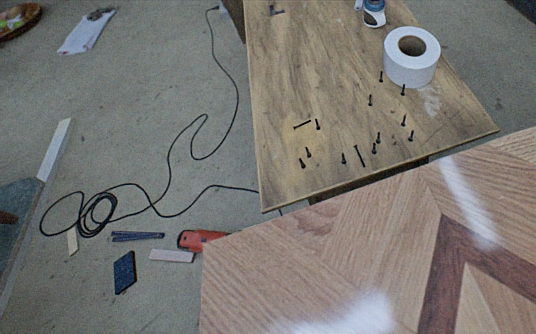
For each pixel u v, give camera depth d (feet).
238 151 4.625
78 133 5.193
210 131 4.934
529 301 1.387
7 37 7.248
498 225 1.609
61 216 4.211
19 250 3.854
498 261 1.501
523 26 5.878
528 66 5.183
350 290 1.482
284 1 3.842
